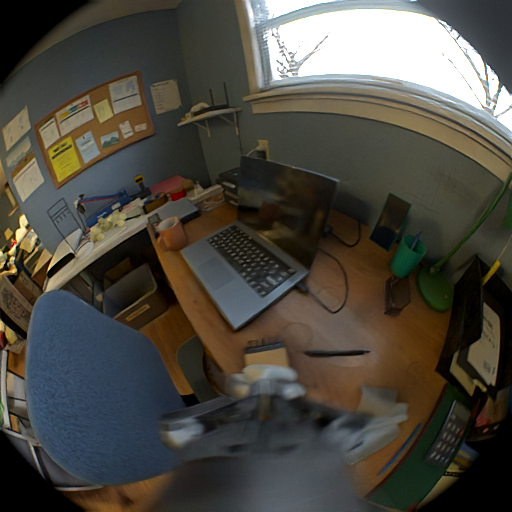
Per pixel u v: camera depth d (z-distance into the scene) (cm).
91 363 17.9
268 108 59.4
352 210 60.4
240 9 20.2
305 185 35.1
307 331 33.6
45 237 73.9
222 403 9.3
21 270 102.4
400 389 19.5
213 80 69.7
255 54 41.8
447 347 19.1
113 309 108.1
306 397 9.7
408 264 33.8
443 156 21.8
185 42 53.9
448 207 27.4
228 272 45.4
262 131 72.9
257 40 36.2
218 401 9.5
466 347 12.5
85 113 53.9
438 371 17.7
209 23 33.5
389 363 24.3
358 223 56.4
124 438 11.1
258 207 50.3
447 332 22.7
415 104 18.1
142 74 62.0
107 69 41.4
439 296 28.4
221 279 44.0
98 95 51.8
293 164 71.7
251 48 39.3
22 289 96.8
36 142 35.5
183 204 73.3
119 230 79.0
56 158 56.0
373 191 48.6
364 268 42.4
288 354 30.8
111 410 14.0
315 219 36.1
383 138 34.9
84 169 77.4
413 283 35.6
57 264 69.3
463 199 21.7
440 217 31.1
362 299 36.3
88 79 37.1
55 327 14.4
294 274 42.3
